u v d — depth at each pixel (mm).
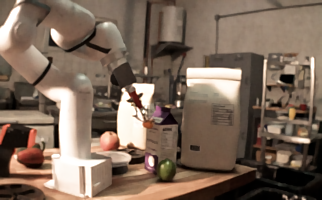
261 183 1039
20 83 3954
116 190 631
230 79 846
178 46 5490
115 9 5107
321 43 3562
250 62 4084
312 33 3674
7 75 3773
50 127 2076
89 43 669
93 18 614
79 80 601
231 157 817
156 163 780
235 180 786
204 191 690
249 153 4212
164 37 5454
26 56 609
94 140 2328
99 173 605
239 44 4765
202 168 841
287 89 3827
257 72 4233
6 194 447
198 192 675
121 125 1120
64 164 575
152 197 604
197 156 843
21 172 659
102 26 652
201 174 800
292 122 2120
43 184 603
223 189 748
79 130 603
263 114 2337
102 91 4772
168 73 6098
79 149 604
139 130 1069
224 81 853
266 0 4303
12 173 635
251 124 4187
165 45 5363
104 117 2407
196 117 840
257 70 4230
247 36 4631
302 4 3749
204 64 5360
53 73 670
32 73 632
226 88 837
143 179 730
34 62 630
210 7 5296
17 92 3894
